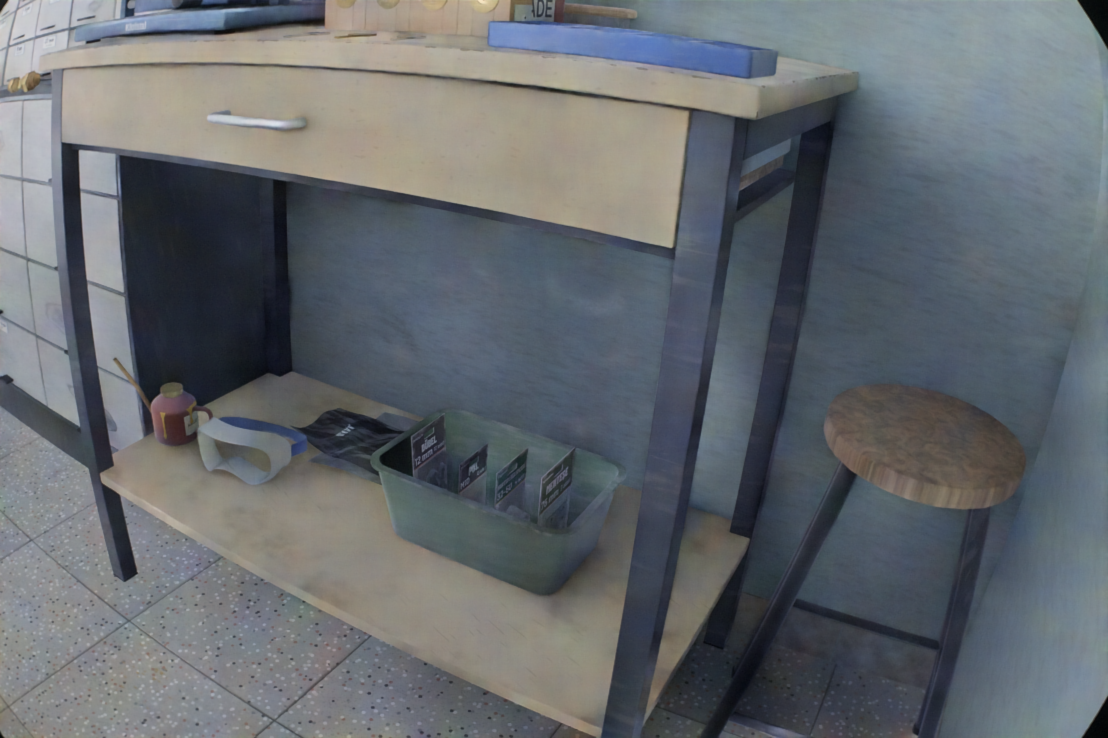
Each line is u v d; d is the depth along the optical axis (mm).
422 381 1492
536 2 958
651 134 628
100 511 1271
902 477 753
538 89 659
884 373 1098
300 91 773
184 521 1147
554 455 1191
